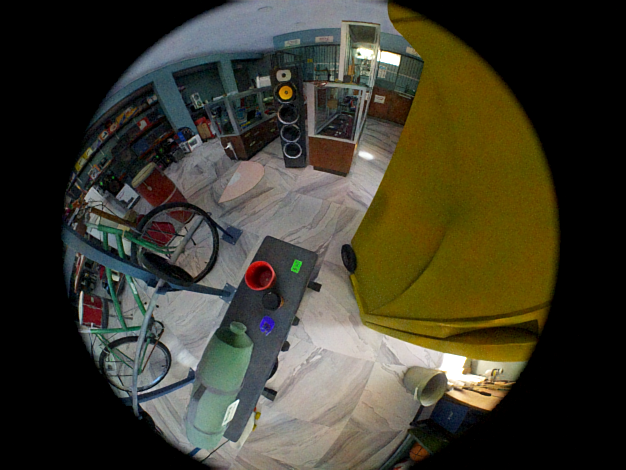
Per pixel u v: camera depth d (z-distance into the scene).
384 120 2.812
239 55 1.881
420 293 0.289
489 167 0.085
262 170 1.563
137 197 1.598
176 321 0.719
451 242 0.189
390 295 0.468
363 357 0.651
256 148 1.714
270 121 1.688
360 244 0.686
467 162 0.119
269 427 0.382
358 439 0.302
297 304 0.467
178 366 0.530
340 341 0.715
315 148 1.245
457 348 0.140
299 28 0.980
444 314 0.205
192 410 0.114
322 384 0.576
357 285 0.807
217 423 0.134
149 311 0.247
